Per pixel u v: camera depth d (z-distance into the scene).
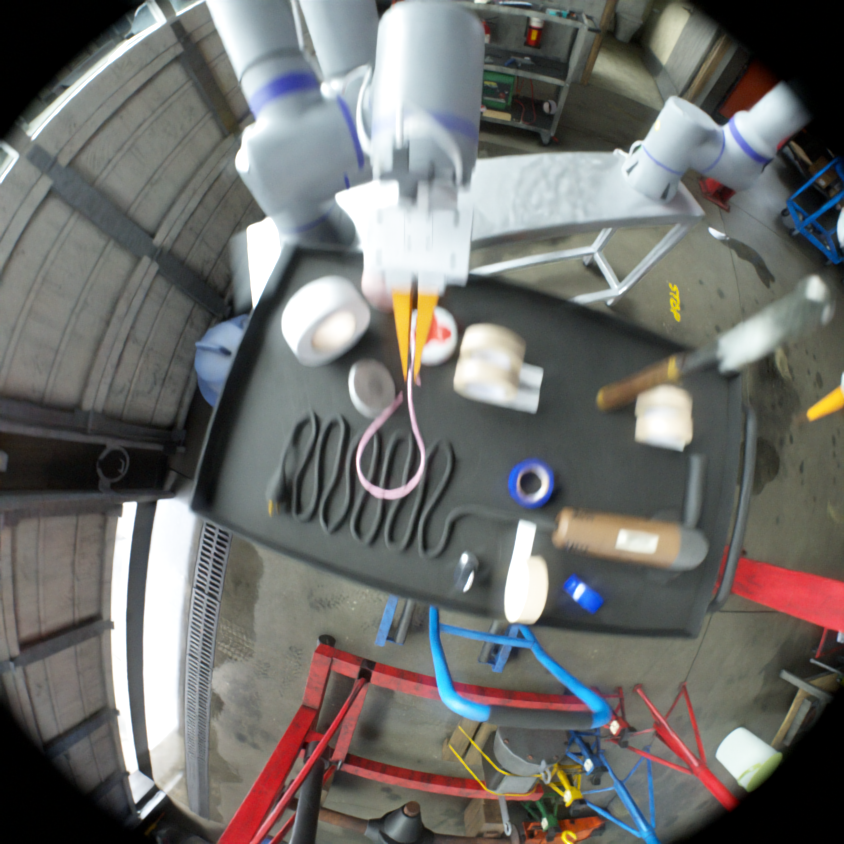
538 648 0.614
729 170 0.447
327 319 0.366
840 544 0.996
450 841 0.683
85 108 0.355
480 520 0.415
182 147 0.790
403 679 0.990
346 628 1.194
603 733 1.008
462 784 0.890
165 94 0.581
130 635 1.208
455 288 0.470
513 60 1.099
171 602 1.238
